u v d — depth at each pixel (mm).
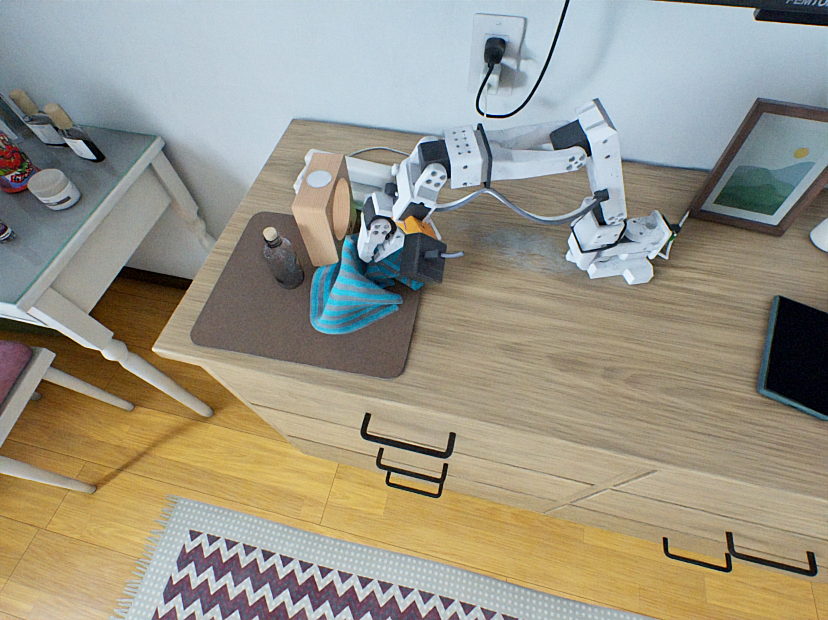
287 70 732
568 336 542
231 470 1259
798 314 537
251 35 693
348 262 495
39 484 1253
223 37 708
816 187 555
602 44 584
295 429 878
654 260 601
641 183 681
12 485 1253
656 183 680
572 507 889
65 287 792
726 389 500
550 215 650
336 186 532
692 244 614
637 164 704
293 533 1165
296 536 1161
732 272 586
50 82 885
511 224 643
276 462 1268
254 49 713
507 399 500
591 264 579
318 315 558
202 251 1343
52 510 1215
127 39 754
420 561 1123
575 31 579
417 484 1225
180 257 1413
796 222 630
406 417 601
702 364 517
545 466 651
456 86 685
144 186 927
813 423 477
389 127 782
